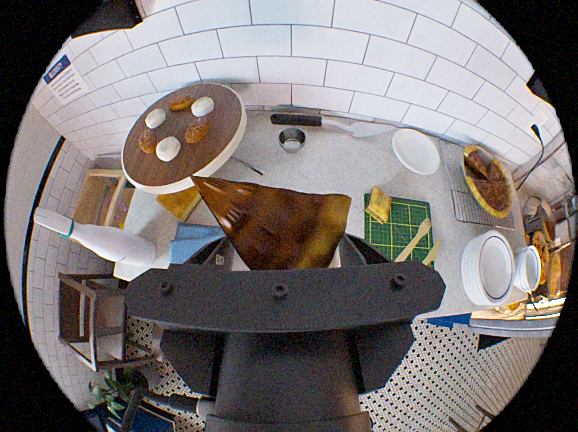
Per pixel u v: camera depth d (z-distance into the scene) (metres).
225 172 0.468
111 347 0.627
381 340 0.073
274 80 0.432
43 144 0.447
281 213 0.137
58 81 0.276
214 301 0.057
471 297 0.348
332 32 0.297
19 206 0.345
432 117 0.448
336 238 0.127
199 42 0.324
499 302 0.295
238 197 0.137
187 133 0.339
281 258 0.132
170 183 0.327
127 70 0.358
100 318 0.667
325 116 0.521
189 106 0.388
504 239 0.341
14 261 0.293
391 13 0.228
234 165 0.473
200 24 0.280
